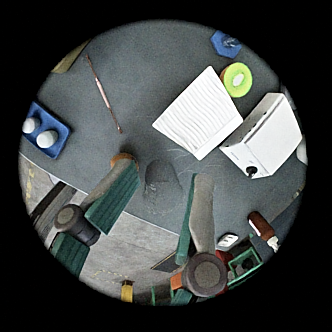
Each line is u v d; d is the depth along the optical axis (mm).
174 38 180
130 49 182
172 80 210
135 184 92
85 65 184
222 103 115
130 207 326
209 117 120
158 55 190
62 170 262
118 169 77
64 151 244
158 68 199
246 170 269
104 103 215
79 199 1386
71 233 52
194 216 53
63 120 218
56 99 200
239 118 117
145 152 263
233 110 117
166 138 255
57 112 210
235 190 337
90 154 253
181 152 271
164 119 124
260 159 234
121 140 247
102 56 181
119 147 253
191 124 124
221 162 293
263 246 493
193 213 54
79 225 54
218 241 437
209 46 188
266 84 222
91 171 270
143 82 207
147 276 2454
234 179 320
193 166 290
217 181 316
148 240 1832
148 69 199
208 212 55
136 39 176
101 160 261
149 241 1846
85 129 231
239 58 199
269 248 464
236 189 336
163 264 2227
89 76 193
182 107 119
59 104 205
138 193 308
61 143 233
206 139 126
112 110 222
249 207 378
